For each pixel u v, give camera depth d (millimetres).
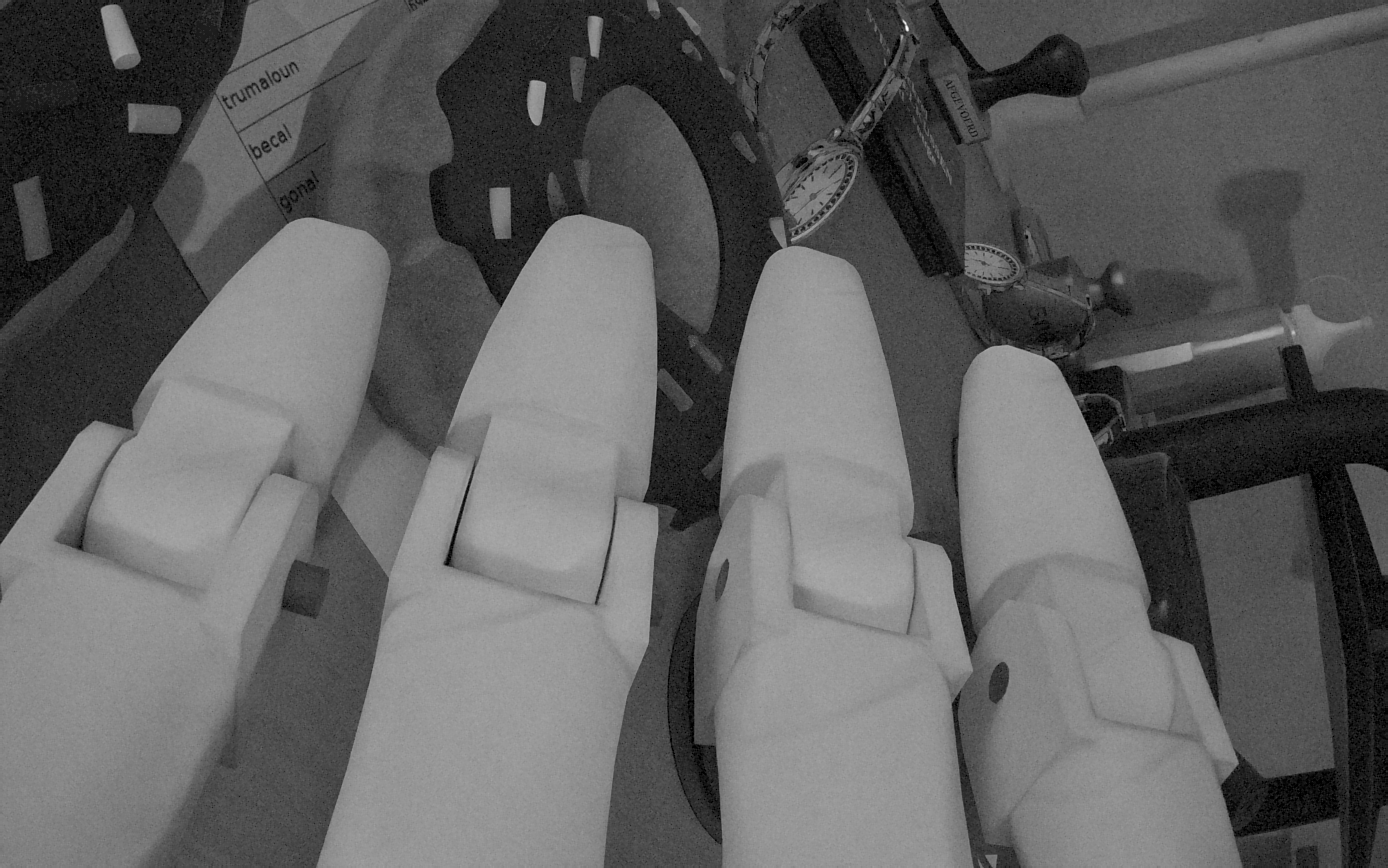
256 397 64
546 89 141
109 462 57
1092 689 69
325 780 133
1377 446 431
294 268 75
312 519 65
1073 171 651
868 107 271
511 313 82
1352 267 635
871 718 59
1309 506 534
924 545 75
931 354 404
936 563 73
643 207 193
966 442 94
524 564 64
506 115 135
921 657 64
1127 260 684
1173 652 73
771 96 320
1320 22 497
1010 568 79
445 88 135
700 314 184
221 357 65
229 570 54
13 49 74
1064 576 78
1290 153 597
